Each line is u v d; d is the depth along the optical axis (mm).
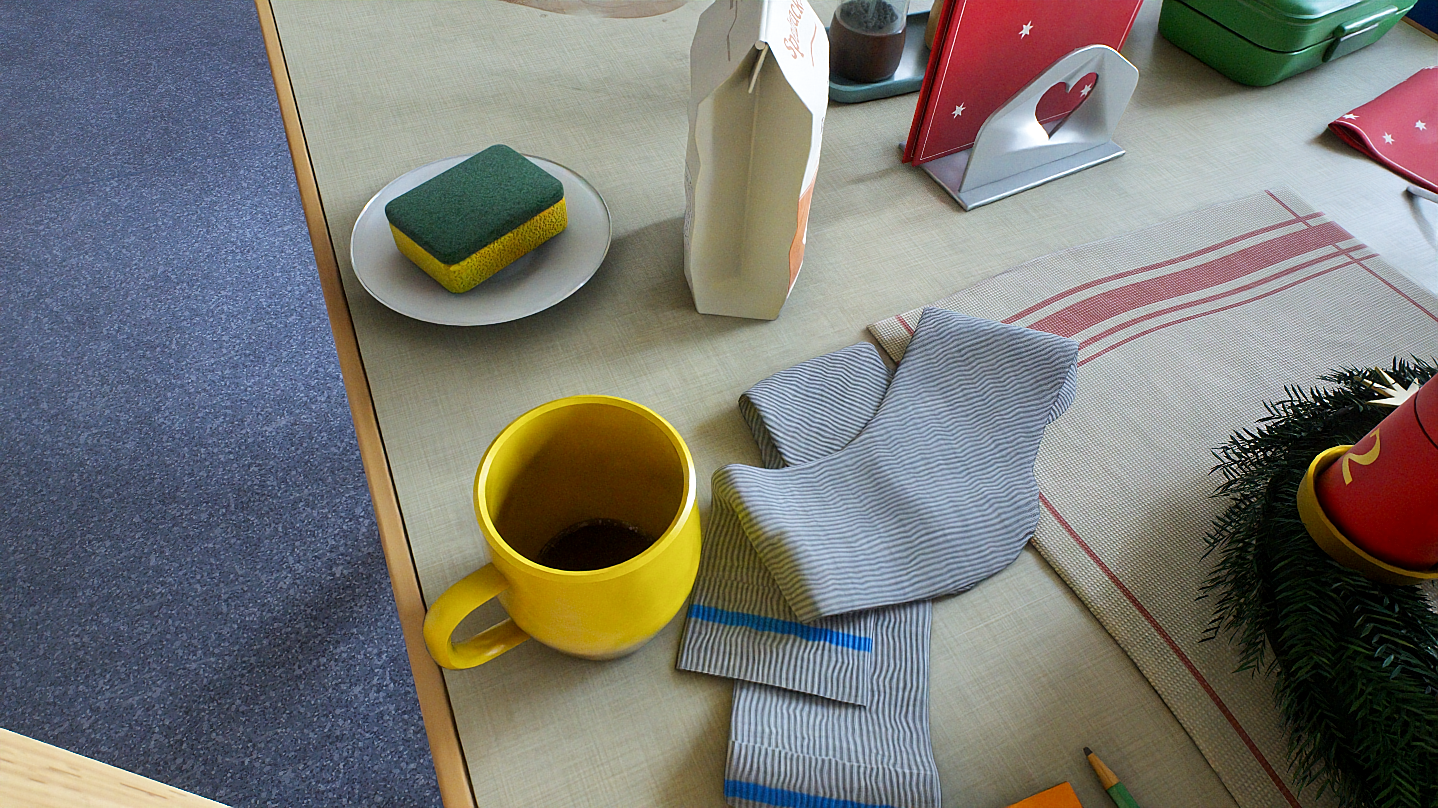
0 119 1739
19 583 1138
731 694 350
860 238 523
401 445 417
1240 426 444
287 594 1145
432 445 418
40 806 151
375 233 484
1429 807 286
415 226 449
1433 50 691
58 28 1950
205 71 1871
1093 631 373
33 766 153
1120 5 542
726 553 385
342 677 1080
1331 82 655
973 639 369
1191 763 341
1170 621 375
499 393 439
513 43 640
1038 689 356
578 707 344
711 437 428
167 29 1966
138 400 1328
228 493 1234
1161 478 422
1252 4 611
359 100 588
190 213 1592
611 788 326
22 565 1154
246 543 1187
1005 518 399
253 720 1044
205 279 1491
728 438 428
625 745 336
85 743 1020
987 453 422
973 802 328
